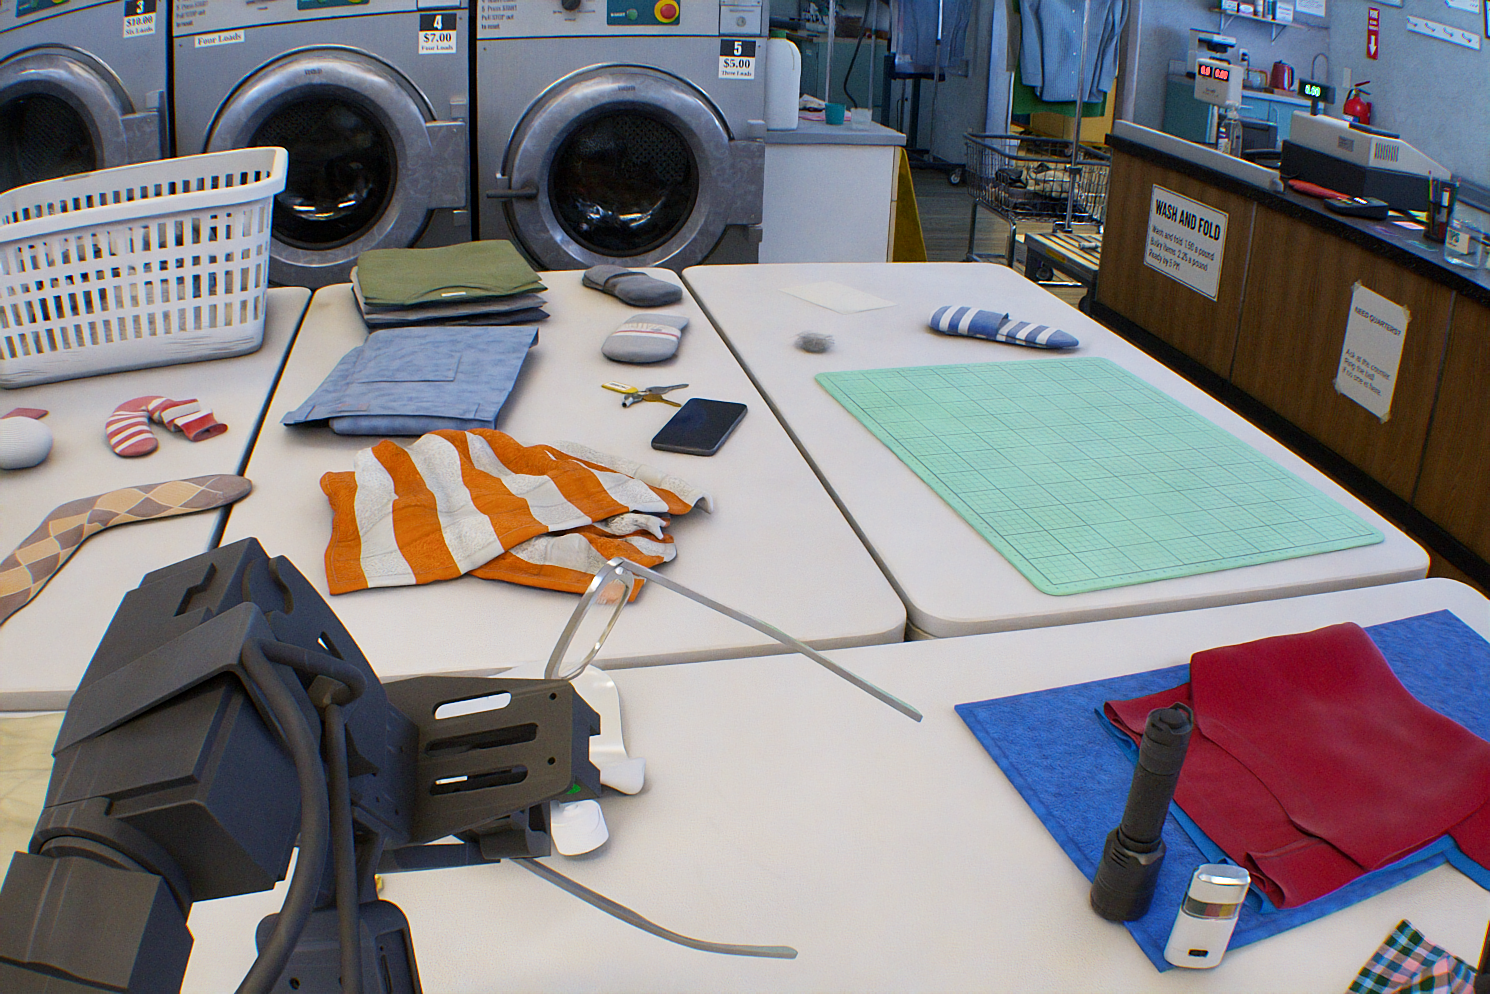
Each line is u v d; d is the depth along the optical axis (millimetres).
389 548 1059
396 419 1304
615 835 753
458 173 2793
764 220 3443
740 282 1977
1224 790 791
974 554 1123
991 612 1026
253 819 263
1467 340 2272
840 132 3387
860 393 1498
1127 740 847
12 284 1388
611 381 1508
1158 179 3480
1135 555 1124
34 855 246
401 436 1335
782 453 1324
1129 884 669
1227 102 3279
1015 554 1117
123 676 288
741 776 813
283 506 1163
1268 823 755
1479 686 914
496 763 406
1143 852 665
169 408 1335
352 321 1737
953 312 1766
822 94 9056
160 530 1104
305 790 228
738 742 848
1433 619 1021
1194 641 989
